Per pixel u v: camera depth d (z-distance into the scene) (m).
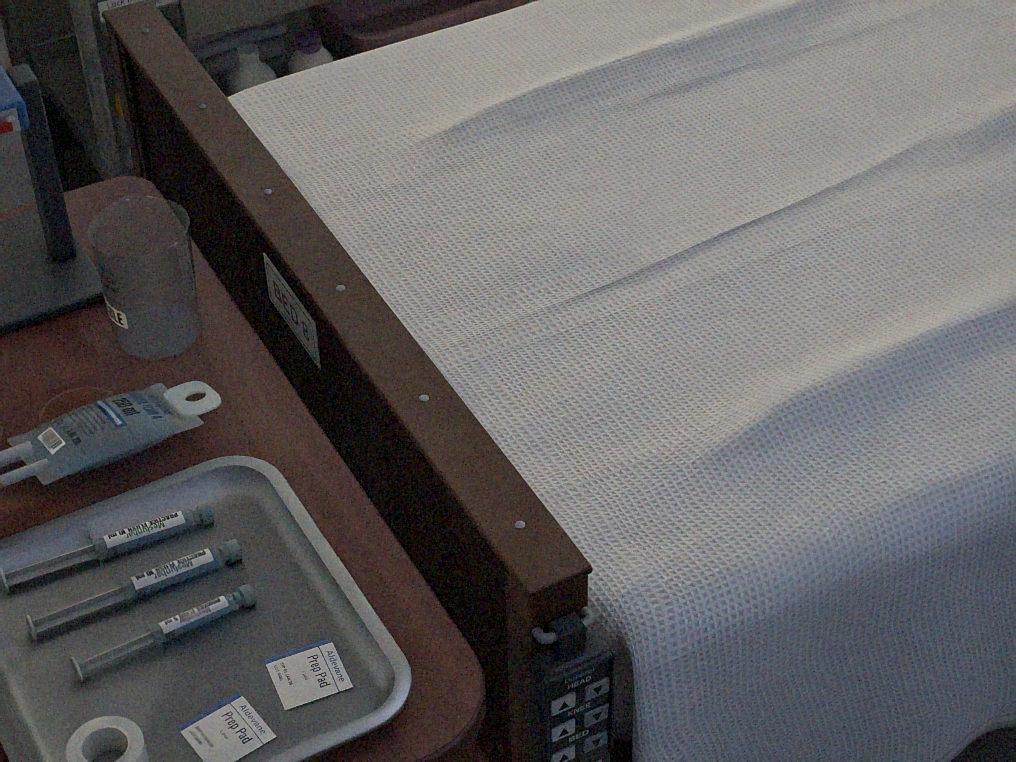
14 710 1.308
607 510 1.569
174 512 1.458
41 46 2.944
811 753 1.680
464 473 1.435
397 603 1.389
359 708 1.313
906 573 1.573
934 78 2.040
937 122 1.974
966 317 1.711
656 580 1.507
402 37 2.809
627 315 1.758
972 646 1.684
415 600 1.391
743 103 2.013
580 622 1.373
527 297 1.780
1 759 1.293
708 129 1.977
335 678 1.330
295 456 1.508
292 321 1.708
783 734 1.630
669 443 1.624
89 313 1.649
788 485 1.584
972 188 1.887
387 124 2.000
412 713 1.313
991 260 1.804
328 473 1.493
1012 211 1.859
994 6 2.146
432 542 1.550
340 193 1.912
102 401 1.529
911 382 1.663
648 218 1.864
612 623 1.492
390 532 1.445
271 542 1.433
